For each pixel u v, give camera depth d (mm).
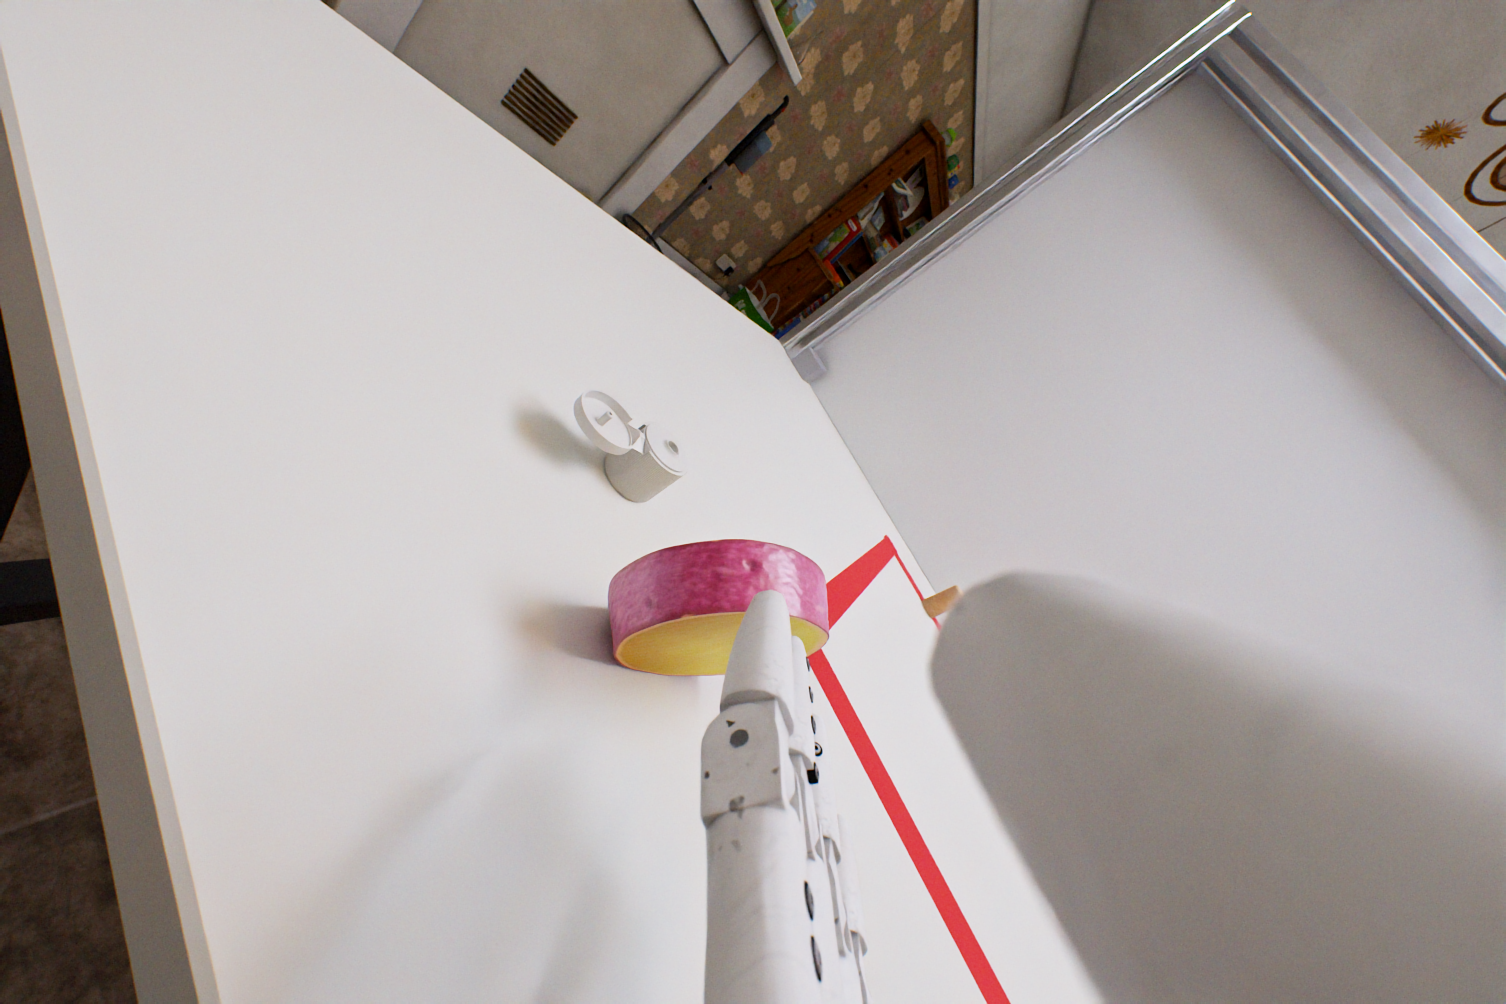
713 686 183
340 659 95
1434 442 487
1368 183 475
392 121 209
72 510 84
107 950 454
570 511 171
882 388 719
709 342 428
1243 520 550
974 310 663
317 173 158
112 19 128
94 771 82
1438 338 484
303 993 71
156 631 78
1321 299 519
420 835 91
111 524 80
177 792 71
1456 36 1569
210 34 152
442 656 111
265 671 86
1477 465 475
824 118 2623
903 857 230
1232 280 549
